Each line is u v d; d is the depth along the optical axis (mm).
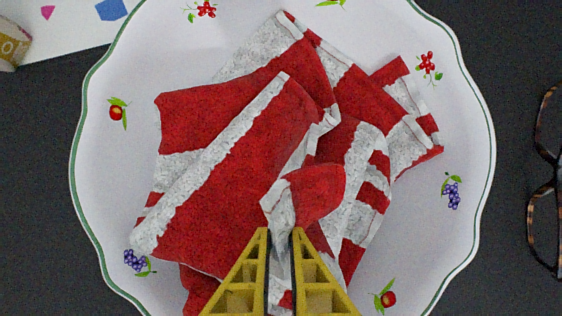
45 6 293
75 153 218
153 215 213
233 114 243
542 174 263
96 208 223
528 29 262
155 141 257
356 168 225
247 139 231
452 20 266
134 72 231
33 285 295
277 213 134
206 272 210
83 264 291
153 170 257
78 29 291
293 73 251
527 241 264
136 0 287
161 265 239
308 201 151
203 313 97
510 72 264
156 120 246
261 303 101
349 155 228
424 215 229
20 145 294
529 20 262
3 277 297
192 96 231
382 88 240
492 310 267
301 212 150
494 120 265
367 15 221
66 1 292
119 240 227
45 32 293
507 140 264
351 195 224
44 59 291
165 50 237
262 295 104
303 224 155
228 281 111
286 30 232
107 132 230
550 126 262
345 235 238
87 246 291
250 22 243
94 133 223
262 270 116
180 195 216
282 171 201
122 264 223
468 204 204
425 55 213
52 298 293
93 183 224
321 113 230
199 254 204
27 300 295
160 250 206
